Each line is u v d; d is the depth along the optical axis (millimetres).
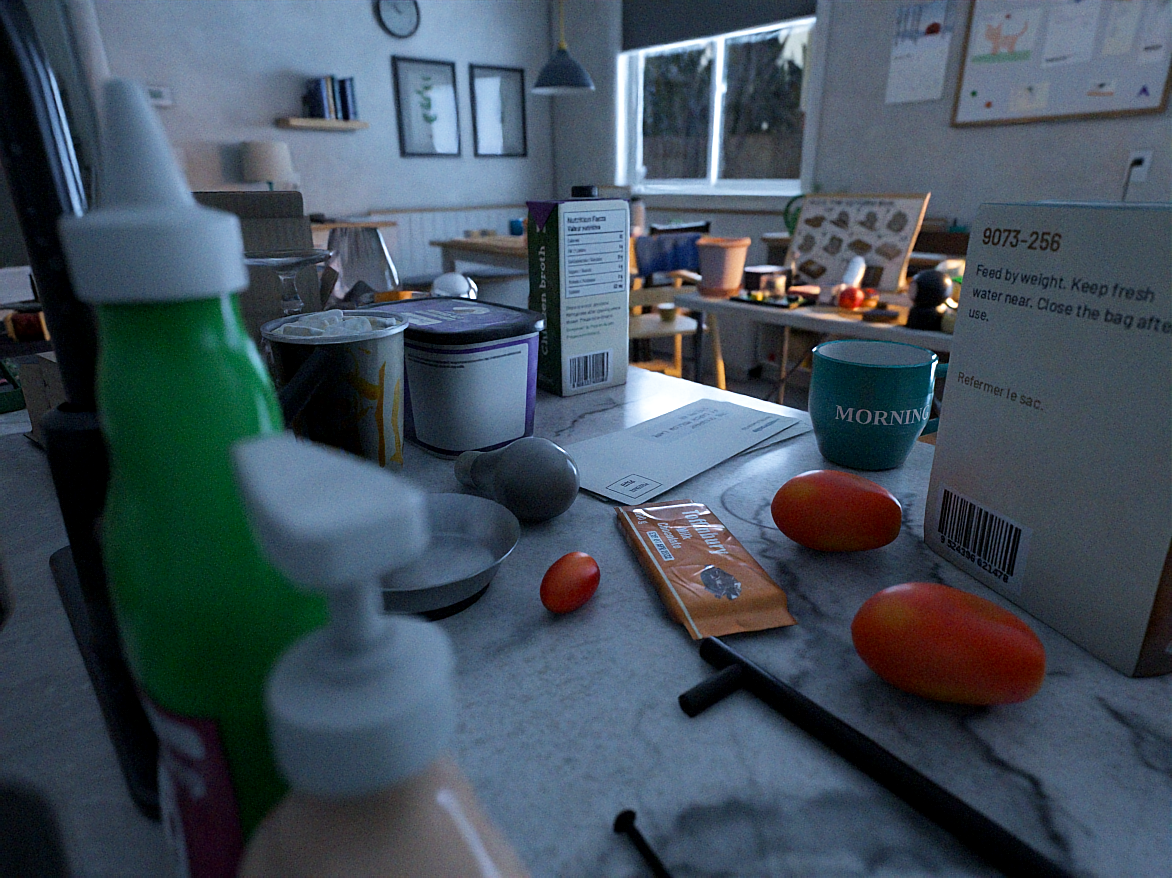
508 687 330
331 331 469
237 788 182
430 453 600
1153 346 307
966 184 3429
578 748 295
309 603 175
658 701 321
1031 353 361
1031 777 282
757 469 565
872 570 423
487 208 5273
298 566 110
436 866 130
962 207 3463
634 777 281
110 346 166
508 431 601
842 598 396
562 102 5365
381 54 4570
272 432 178
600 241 723
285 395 305
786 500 432
